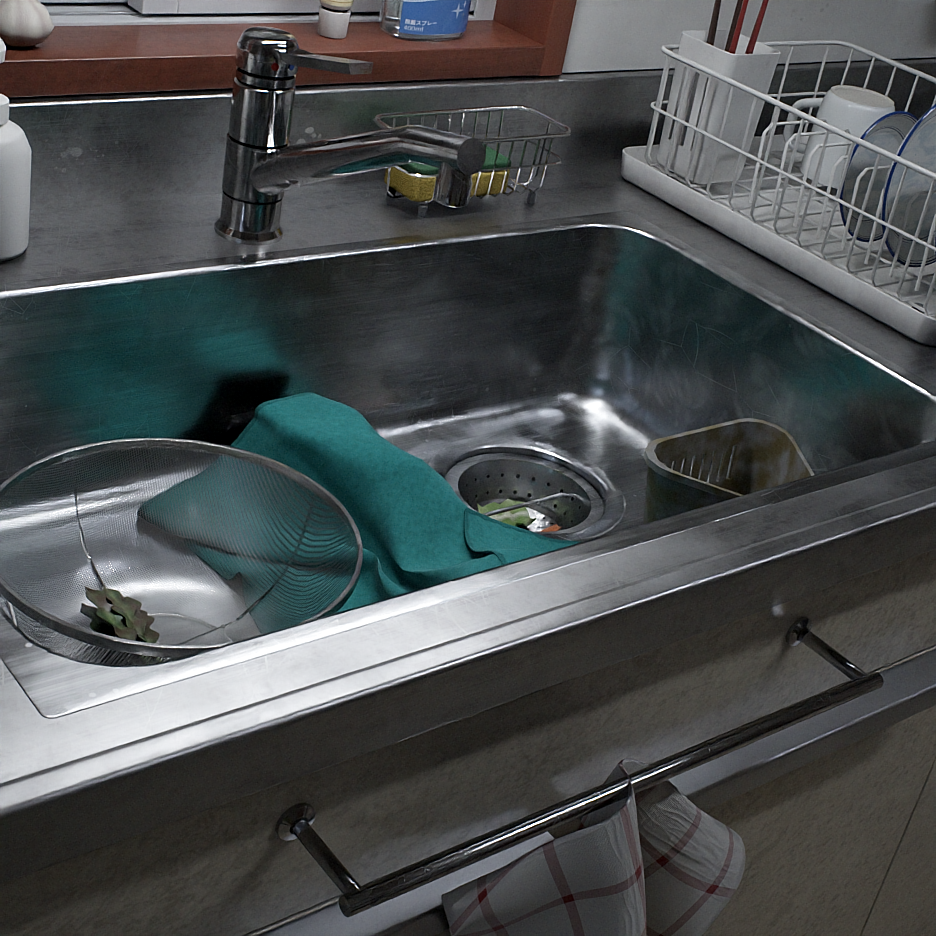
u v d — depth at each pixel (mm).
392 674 792
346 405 1274
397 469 1210
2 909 736
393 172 1378
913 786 1382
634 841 901
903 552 1066
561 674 877
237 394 1273
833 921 1429
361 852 897
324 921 892
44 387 1155
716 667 1048
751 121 1517
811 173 1604
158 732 729
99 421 1200
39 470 1066
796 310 1337
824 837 1314
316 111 1356
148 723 733
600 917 914
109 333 1168
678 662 1013
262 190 1225
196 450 1126
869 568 1046
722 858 1019
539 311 1451
